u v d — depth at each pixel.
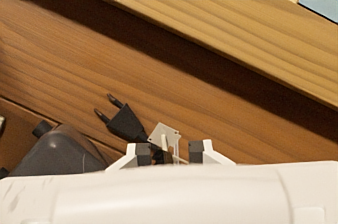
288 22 0.397
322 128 0.463
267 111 0.455
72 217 0.115
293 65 0.403
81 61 0.433
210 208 0.115
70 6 0.426
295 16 0.397
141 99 0.443
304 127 0.461
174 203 0.115
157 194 0.116
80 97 0.437
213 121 0.452
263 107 0.454
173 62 0.441
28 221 0.219
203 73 0.445
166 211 0.115
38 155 0.383
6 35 0.424
